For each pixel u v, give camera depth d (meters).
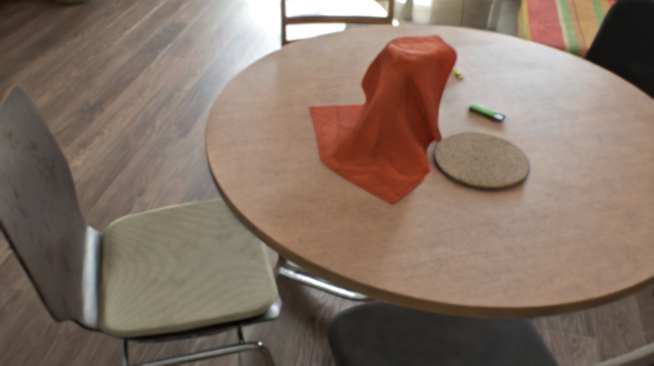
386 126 1.166
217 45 3.274
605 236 1.055
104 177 2.334
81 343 1.727
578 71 1.548
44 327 1.767
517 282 0.963
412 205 1.106
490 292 0.944
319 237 1.032
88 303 1.260
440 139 1.185
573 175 1.193
